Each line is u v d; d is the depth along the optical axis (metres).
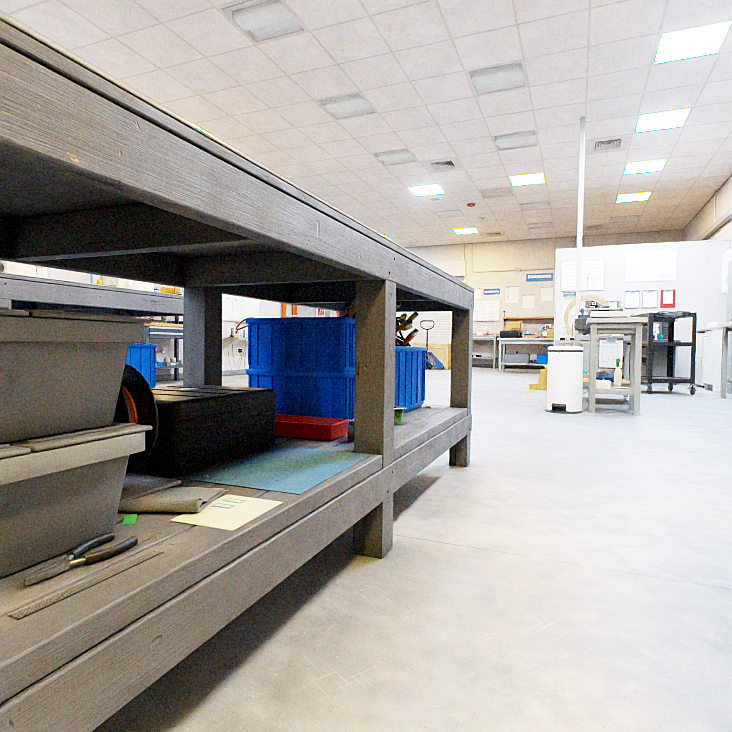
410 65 5.400
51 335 0.653
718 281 8.713
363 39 4.951
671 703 0.847
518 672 0.923
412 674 0.914
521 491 2.083
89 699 0.551
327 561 1.387
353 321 1.792
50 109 0.497
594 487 2.156
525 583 1.272
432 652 0.981
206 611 0.725
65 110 0.511
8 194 0.930
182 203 0.665
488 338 13.928
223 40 4.995
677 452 2.908
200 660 0.947
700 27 4.698
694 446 3.094
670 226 12.350
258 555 0.842
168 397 1.197
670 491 2.110
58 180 0.845
